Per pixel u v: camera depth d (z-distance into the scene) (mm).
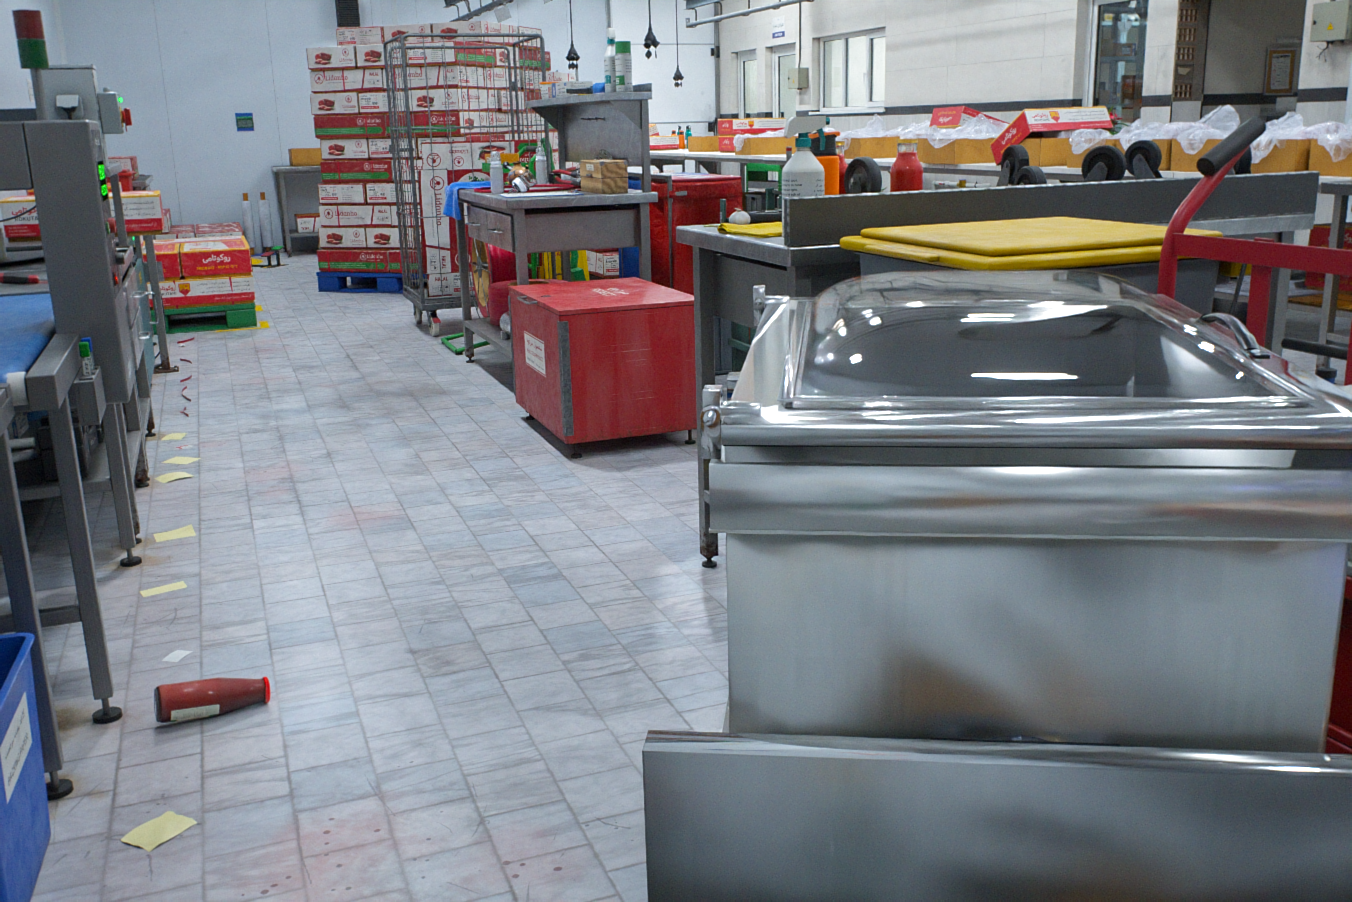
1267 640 812
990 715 850
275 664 2731
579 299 4444
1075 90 11448
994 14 12402
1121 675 831
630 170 18876
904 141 3106
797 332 1127
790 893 842
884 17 14347
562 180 5837
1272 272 3050
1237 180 2880
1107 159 2851
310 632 2901
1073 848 808
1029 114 7269
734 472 816
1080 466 792
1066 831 805
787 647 855
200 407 5342
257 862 1989
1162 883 806
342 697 2563
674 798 834
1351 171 5373
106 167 3959
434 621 2948
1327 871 790
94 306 2642
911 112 14041
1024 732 850
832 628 847
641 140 4996
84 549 2392
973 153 8014
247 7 11725
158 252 7235
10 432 4120
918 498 806
